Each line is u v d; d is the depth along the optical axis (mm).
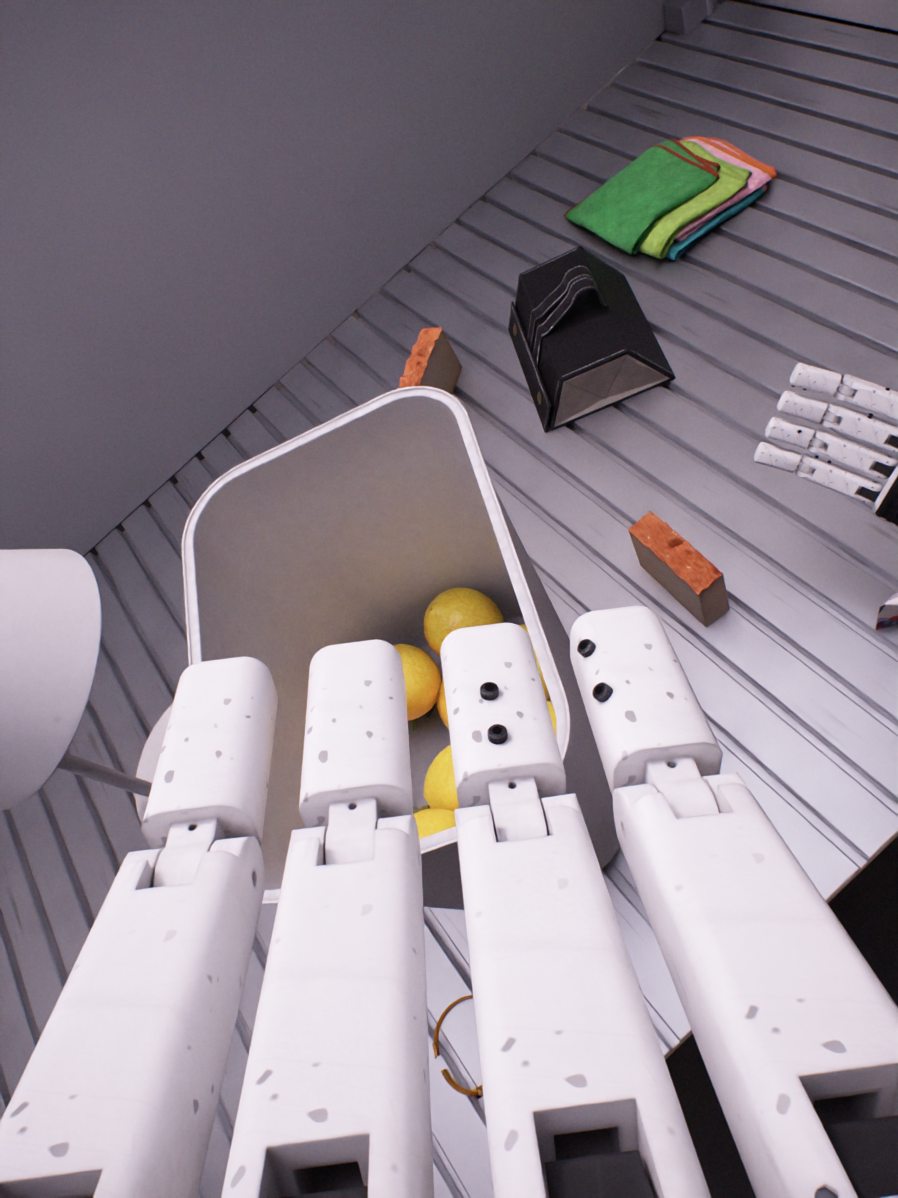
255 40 794
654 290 873
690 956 72
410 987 72
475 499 591
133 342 905
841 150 862
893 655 627
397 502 591
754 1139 60
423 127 952
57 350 862
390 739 103
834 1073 59
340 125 893
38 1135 62
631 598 719
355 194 953
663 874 81
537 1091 60
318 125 879
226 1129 648
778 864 79
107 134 768
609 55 1043
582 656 114
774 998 65
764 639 658
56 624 530
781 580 675
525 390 887
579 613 746
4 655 507
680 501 758
